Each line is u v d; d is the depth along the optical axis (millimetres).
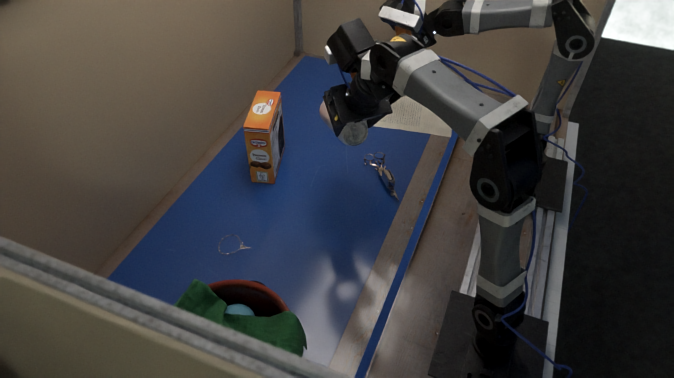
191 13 1151
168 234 1160
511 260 780
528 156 689
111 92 986
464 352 913
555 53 998
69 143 923
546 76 1044
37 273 353
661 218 2297
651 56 3332
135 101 1057
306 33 1704
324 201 1240
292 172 1314
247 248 1133
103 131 995
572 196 2392
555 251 1143
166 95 1148
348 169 1324
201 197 1245
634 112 2881
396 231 1176
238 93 1454
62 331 387
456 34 1045
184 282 1066
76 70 892
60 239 967
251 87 1518
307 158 1354
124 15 962
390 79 766
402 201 1246
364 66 809
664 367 1787
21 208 864
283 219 1196
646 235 2224
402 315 1018
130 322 327
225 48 1324
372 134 1430
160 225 1179
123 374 402
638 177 2492
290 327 879
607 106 2920
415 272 1094
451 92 698
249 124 1165
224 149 1376
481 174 682
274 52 1597
